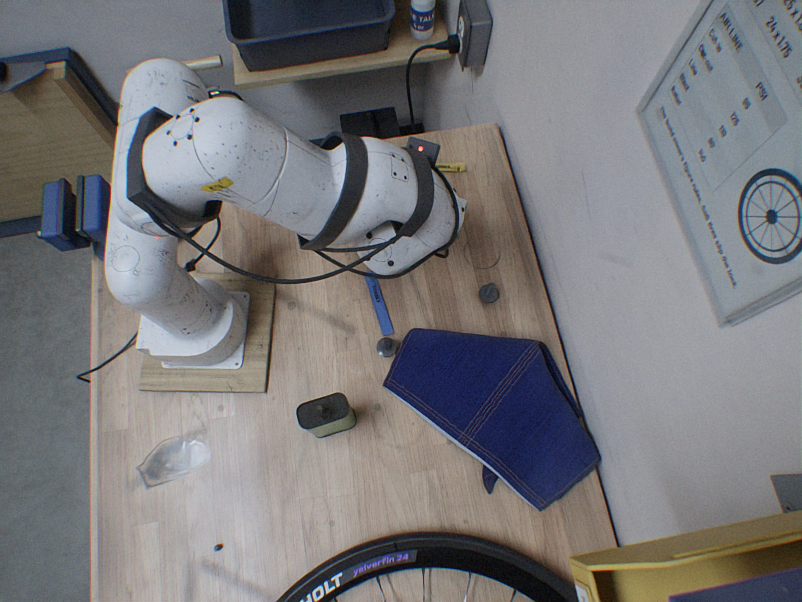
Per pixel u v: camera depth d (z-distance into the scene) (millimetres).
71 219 855
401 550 733
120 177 438
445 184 547
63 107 1500
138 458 812
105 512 787
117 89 1567
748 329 437
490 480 790
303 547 769
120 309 892
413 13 1219
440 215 526
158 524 781
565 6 665
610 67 584
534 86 816
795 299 382
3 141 1578
